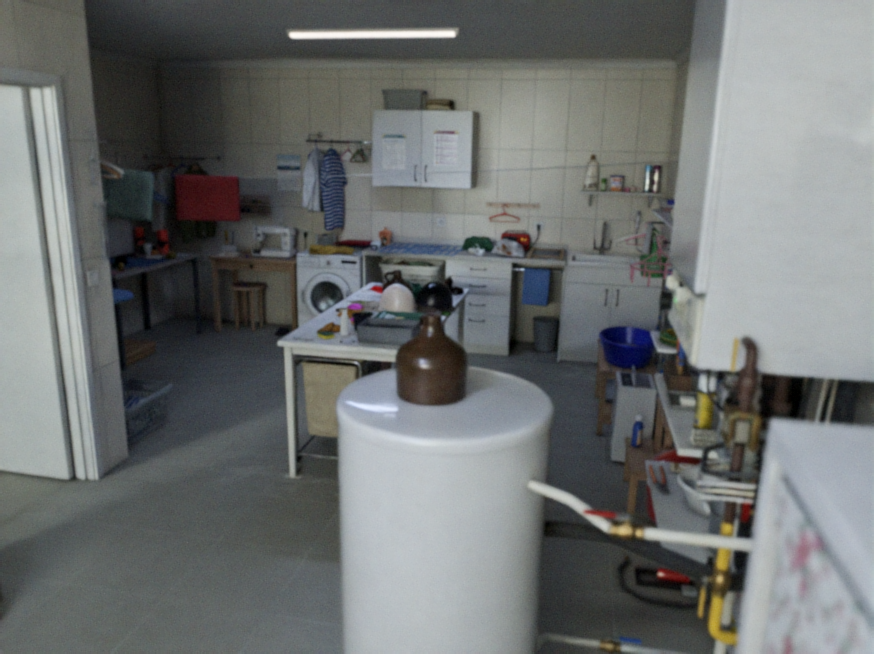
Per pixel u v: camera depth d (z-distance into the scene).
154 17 4.442
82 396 3.721
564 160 6.305
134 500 3.630
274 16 4.316
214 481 3.852
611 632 2.713
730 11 1.391
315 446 4.327
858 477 0.771
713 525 2.335
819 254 1.467
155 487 3.771
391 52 5.859
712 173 1.470
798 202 1.451
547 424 1.805
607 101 6.115
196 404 4.976
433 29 4.607
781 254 1.482
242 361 5.977
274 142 6.792
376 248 6.277
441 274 6.571
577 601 2.895
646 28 4.454
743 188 1.465
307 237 6.952
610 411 4.626
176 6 4.064
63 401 3.734
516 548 1.800
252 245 7.098
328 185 6.259
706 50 1.605
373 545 1.787
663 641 2.670
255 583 2.968
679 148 5.514
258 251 6.724
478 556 1.743
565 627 2.736
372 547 1.791
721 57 1.418
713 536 1.540
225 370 5.732
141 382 4.673
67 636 2.627
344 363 4.071
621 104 6.099
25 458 3.853
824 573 0.723
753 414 1.492
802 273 1.483
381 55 6.067
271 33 4.985
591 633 2.705
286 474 3.943
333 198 6.446
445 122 6.095
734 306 1.526
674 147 5.823
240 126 6.820
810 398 2.161
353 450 1.780
